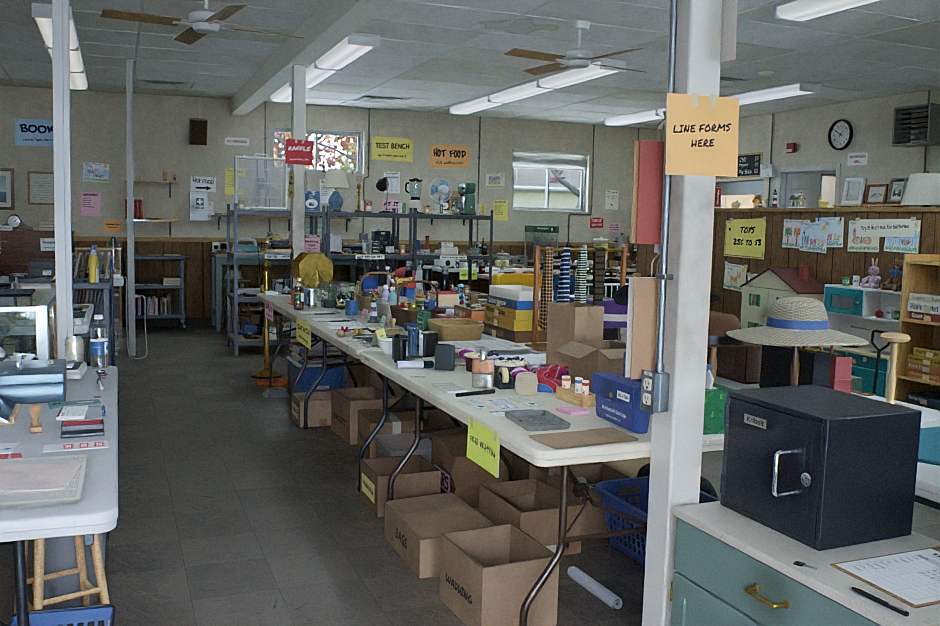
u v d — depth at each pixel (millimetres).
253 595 3065
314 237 8611
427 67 8096
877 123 9143
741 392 2181
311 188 11020
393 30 6532
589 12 5830
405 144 11419
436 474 4005
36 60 7980
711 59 2187
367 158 11250
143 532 3644
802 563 1841
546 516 3466
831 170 9872
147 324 10443
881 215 5893
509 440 2433
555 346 3426
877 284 5841
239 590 3103
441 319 4454
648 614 2371
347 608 2984
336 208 8949
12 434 2298
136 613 2891
